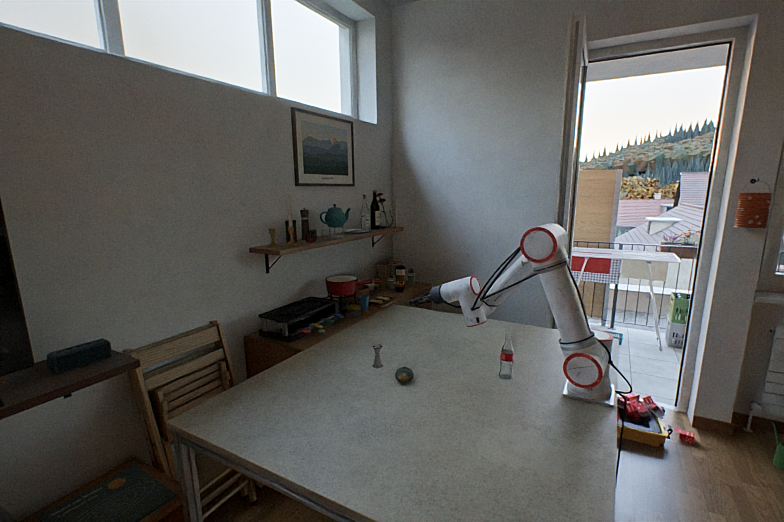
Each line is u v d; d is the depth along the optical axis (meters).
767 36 2.186
